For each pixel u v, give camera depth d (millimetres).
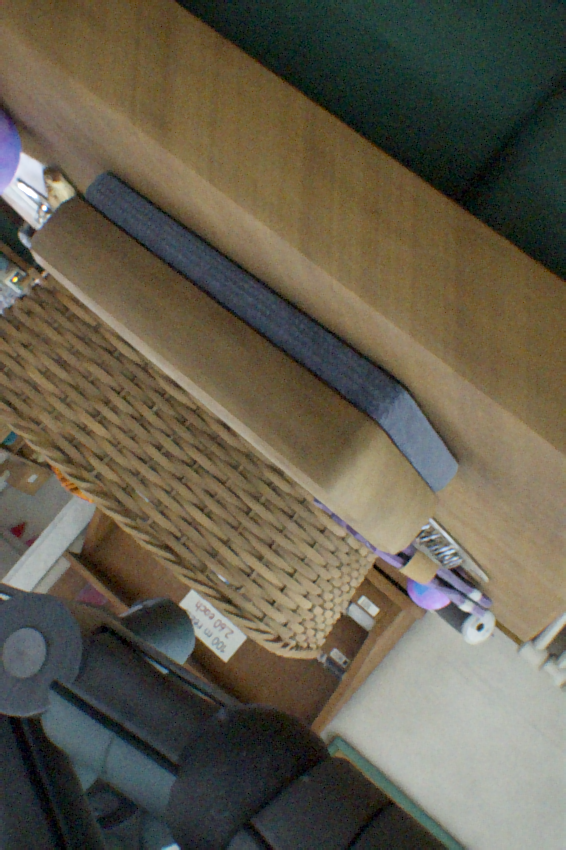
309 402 275
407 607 2213
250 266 288
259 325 291
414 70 283
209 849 171
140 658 193
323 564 853
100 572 2807
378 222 229
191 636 257
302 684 2666
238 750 172
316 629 954
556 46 277
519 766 2562
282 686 2674
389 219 229
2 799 193
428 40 284
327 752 181
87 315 887
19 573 2849
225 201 239
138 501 840
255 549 828
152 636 250
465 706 2608
